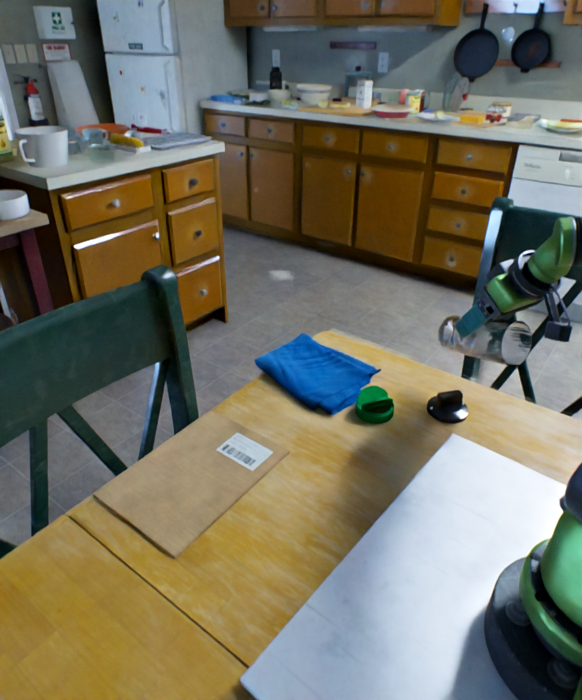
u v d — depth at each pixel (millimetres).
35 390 705
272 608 586
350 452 806
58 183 1720
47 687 514
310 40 3651
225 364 2398
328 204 3359
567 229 642
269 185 3590
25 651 544
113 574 622
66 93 3795
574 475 438
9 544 702
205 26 3554
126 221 2032
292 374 949
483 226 2812
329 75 3671
